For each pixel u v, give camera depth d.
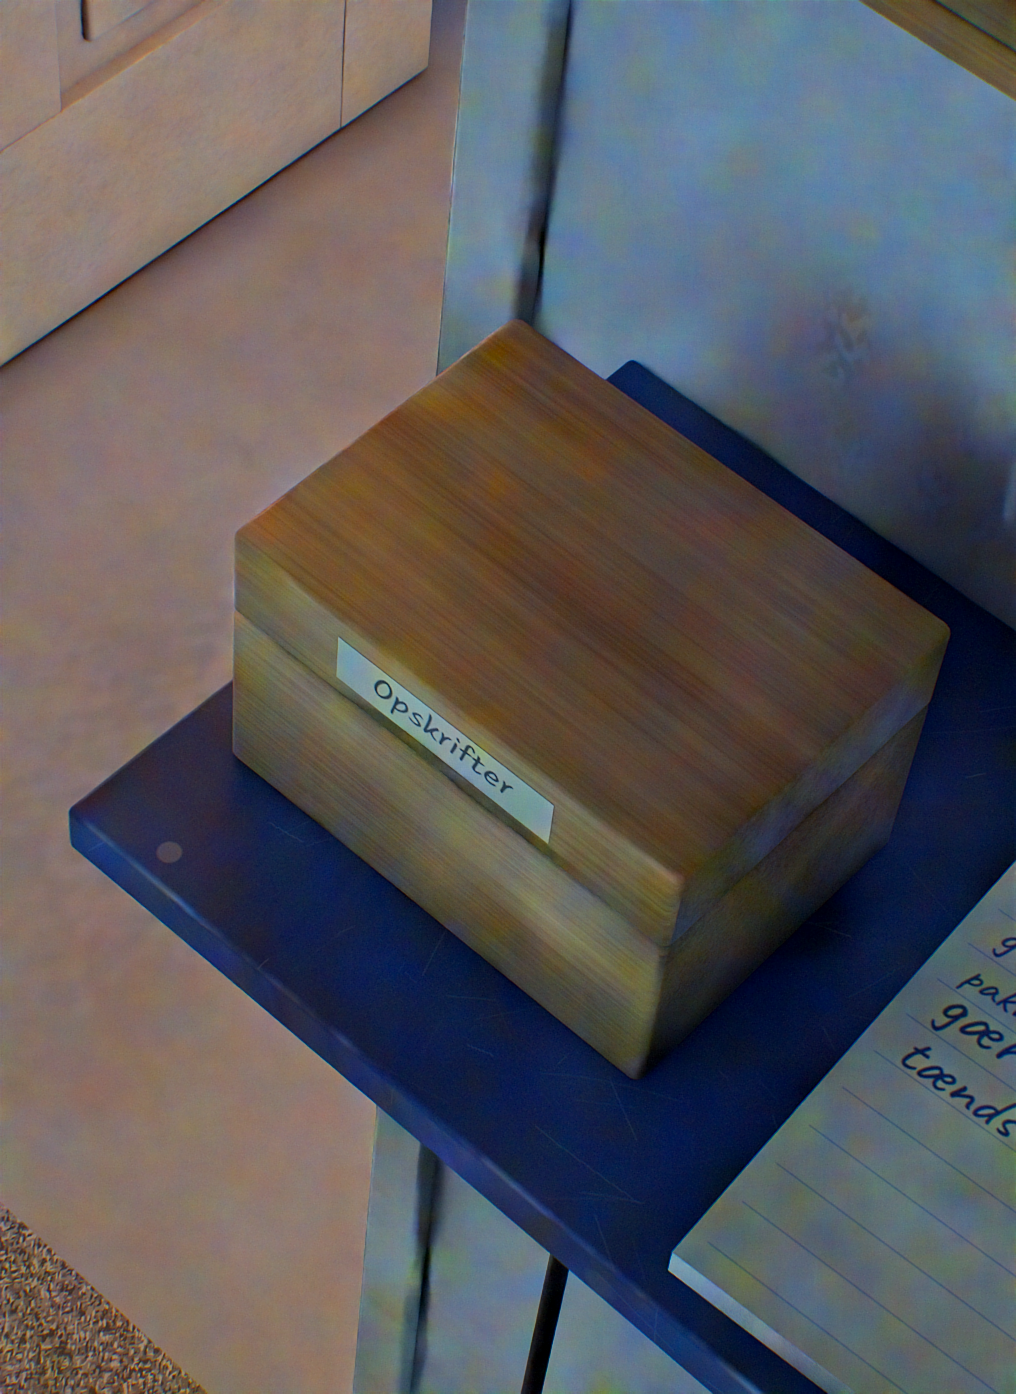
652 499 0.807
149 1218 2.063
